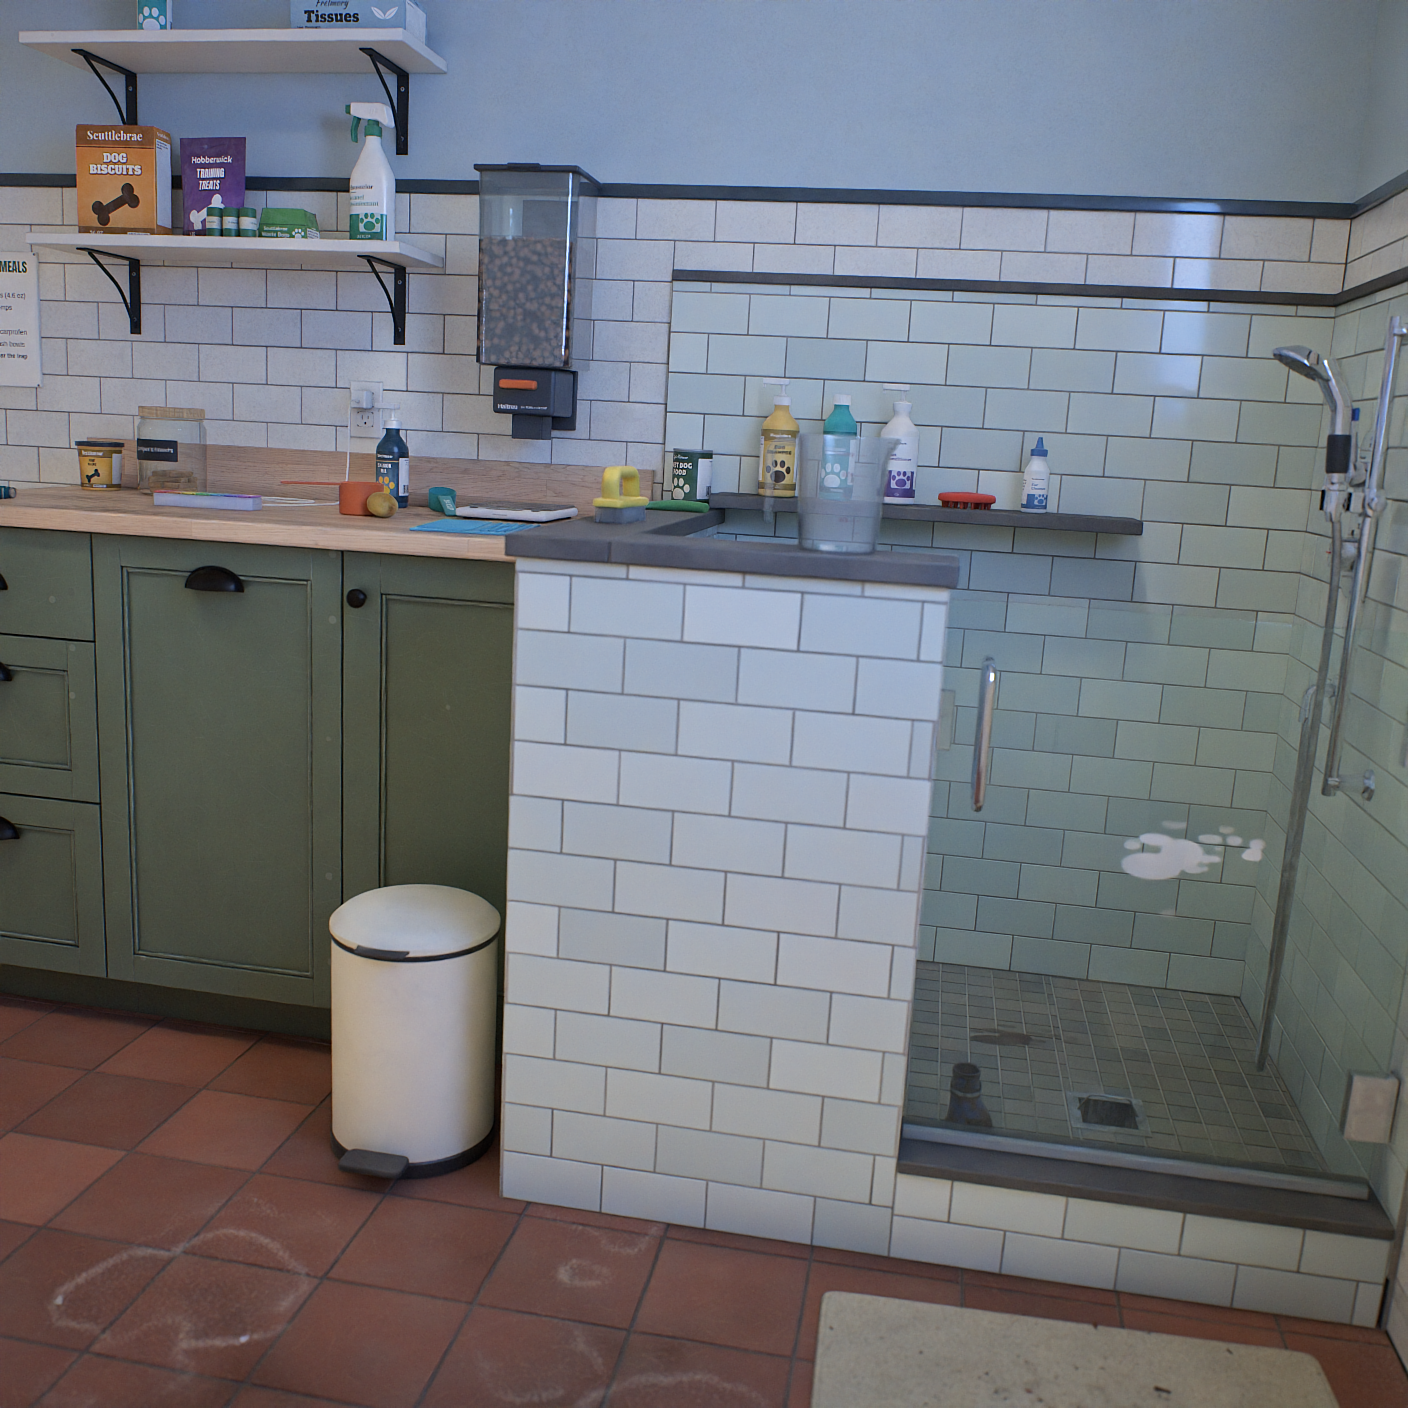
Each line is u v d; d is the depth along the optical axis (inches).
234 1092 85.01
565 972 71.77
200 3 102.19
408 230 102.57
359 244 94.59
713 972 70.22
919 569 64.03
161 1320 63.19
